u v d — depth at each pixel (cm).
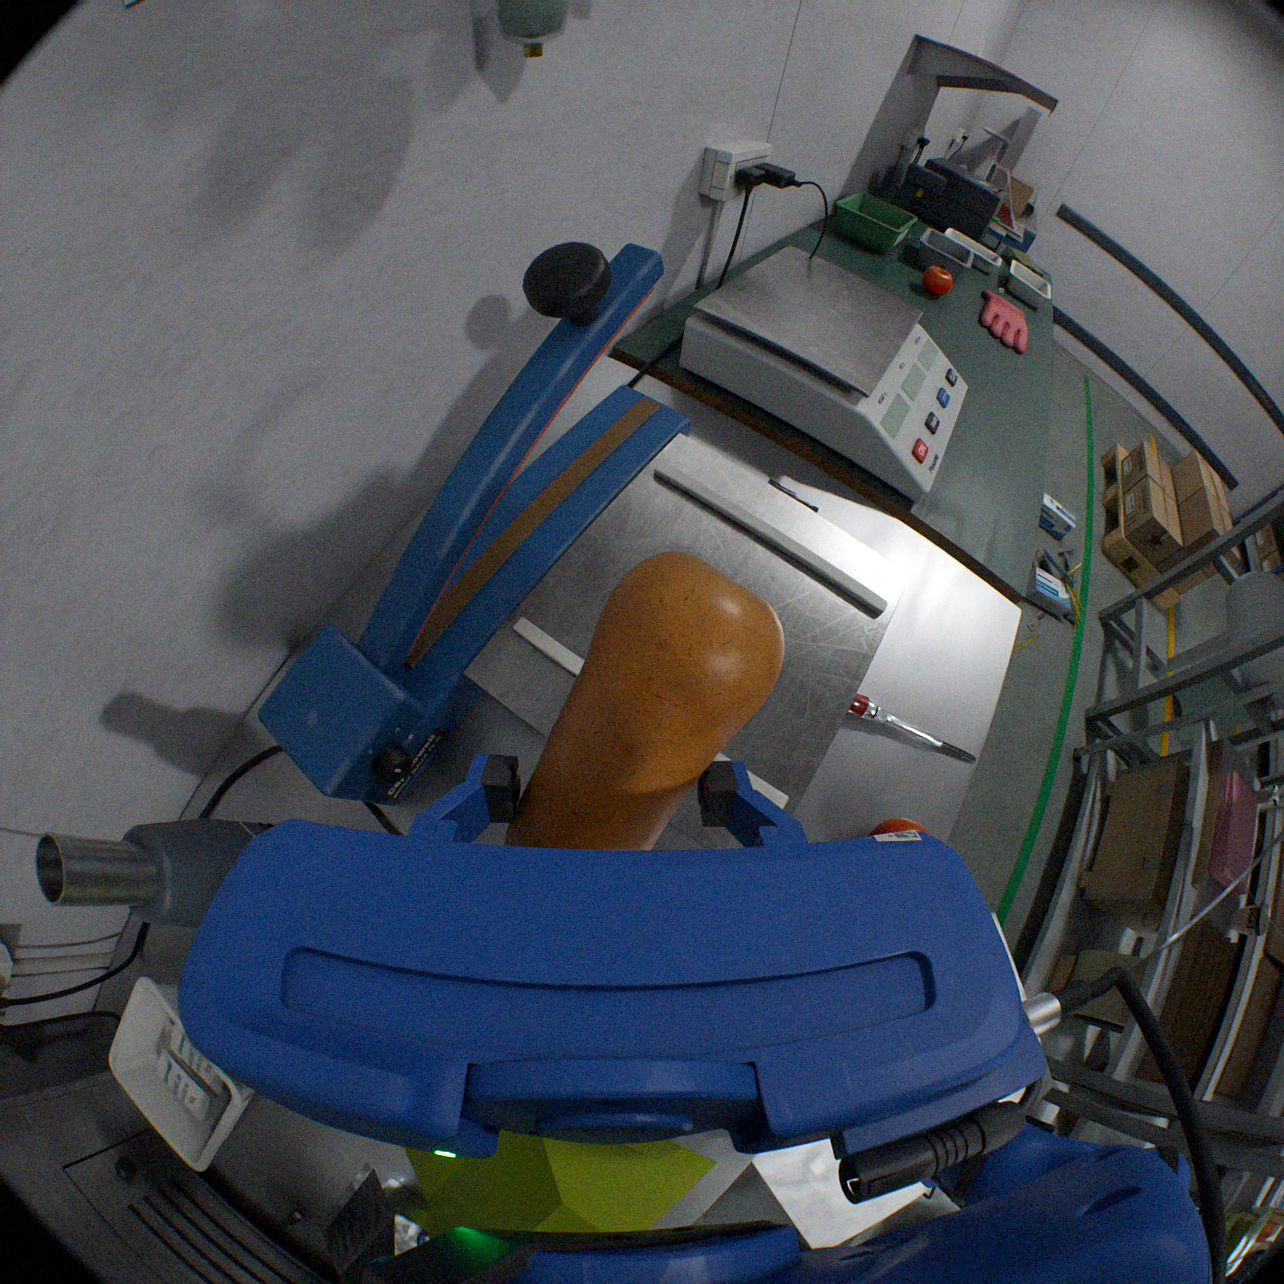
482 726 38.1
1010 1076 6.7
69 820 18.0
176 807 30.4
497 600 35.3
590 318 26.7
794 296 50.3
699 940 9.5
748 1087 6.3
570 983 8.3
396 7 10.0
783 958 9.1
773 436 55.2
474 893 9.8
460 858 10.6
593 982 8.3
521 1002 7.9
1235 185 70.1
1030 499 56.5
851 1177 5.8
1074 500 176.1
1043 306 89.0
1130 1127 34.1
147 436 17.1
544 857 11.2
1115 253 160.2
